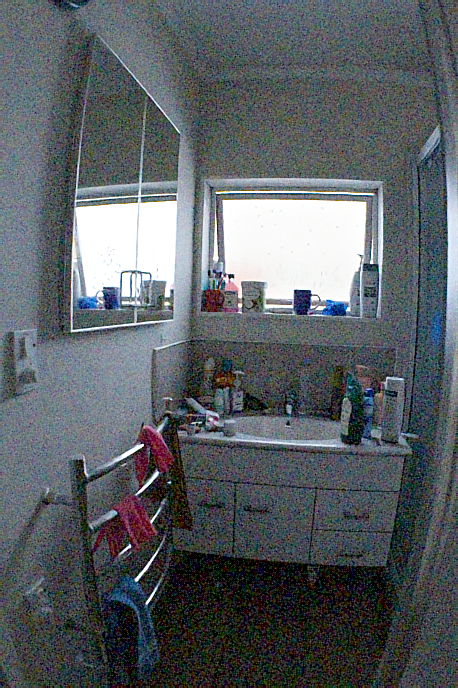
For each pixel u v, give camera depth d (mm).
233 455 1497
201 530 1549
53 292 859
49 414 861
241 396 1849
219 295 1965
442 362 330
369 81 1717
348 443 1447
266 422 1801
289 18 1346
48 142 773
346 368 1863
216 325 1955
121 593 930
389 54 1520
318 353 1878
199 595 1724
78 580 955
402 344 1819
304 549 1487
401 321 1810
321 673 1222
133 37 1071
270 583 1829
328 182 1844
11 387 732
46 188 793
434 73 303
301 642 1410
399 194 1756
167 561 1314
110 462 908
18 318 745
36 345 794
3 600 652
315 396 1898
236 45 1579
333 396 1753
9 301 715
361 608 1605
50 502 828
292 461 1463
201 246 1920
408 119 1707
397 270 1792
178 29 1407
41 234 797
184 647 1374
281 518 1490
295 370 1903
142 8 1087
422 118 1694
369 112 1736
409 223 1752
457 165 280
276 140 1825
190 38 1505
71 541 937
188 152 1749
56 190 830
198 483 1531
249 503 1505
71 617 892
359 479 1428
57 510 883
